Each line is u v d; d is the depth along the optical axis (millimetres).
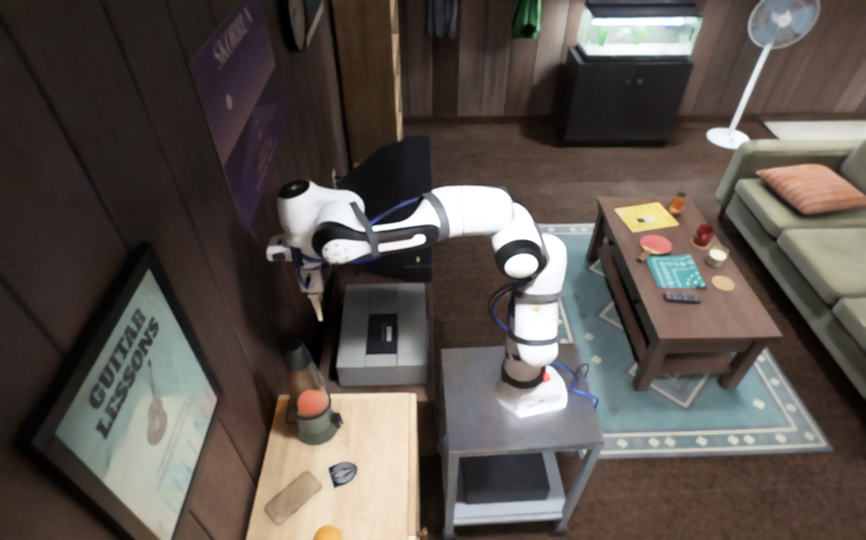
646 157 4160
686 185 3862
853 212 2896
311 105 2194
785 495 2151
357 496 1361
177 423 944
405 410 1552
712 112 4538
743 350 2342
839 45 4162
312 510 1334
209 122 1131
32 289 618
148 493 843
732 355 2681
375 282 2384
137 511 811
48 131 649
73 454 657
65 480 652
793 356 2683
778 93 4429
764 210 2954
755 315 2303
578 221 3534
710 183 3882
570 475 2215
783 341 2757
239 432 1291
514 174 3970
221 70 1202
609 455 2275
